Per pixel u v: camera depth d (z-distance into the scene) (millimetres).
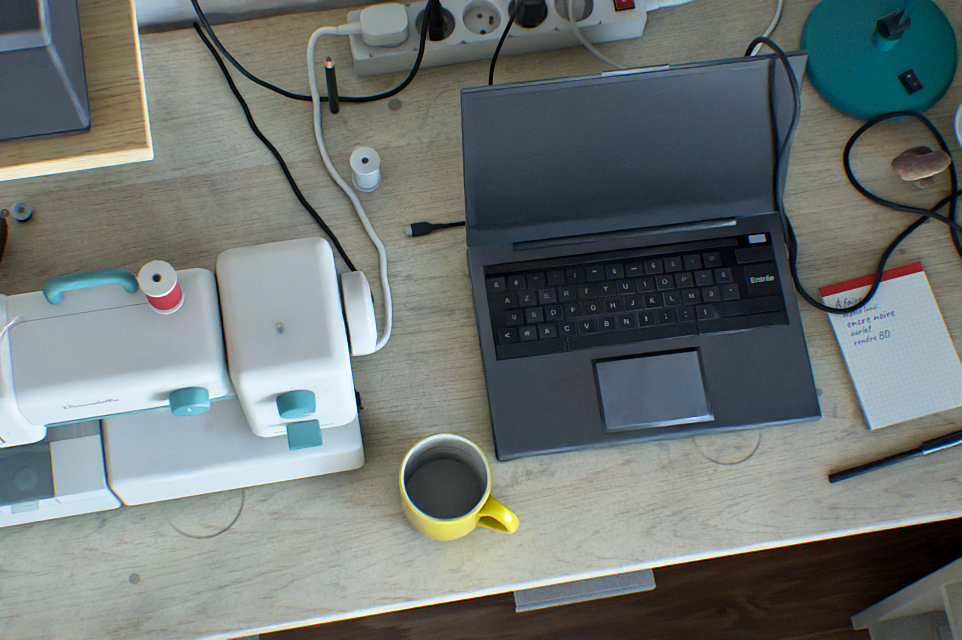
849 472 1545
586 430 1545
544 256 1599
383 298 1595
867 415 1565
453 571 1512
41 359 1280
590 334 1575
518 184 1533
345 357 1295
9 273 1591
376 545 1518
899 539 2291
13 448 1448
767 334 1581
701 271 1597
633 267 1597
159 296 1252
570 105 1466
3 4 967
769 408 1557
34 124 1073
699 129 1511
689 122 1502
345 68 1672
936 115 1675
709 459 1553
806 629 2248
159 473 1440
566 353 1568
